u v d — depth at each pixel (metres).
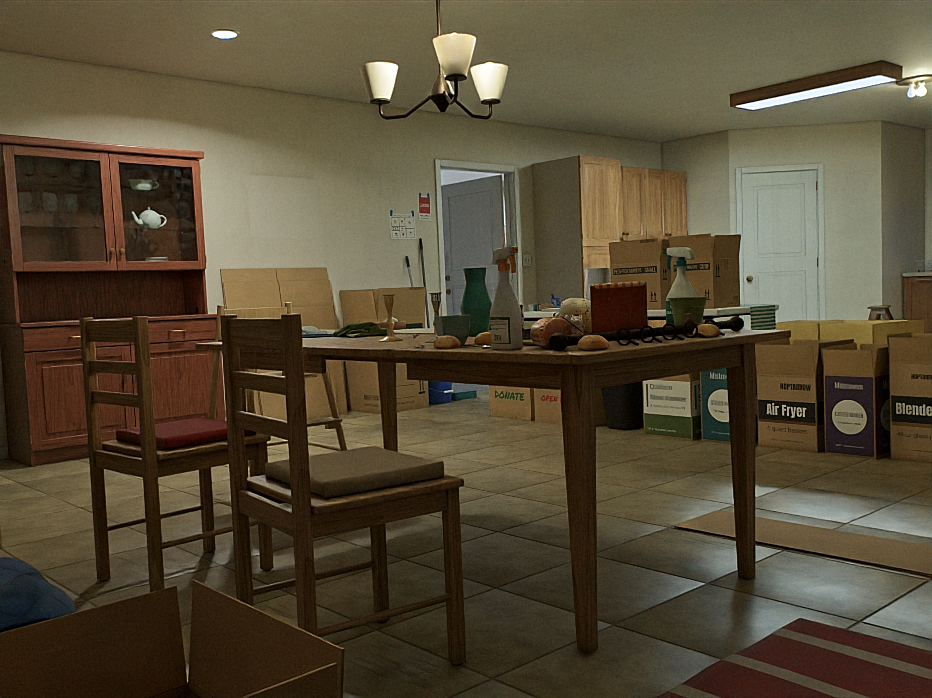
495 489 4.121
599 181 8.459
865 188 9.437
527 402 6.255
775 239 9.522
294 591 2.810
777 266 9.537
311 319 6.961
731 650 2.225
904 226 9.831
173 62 5.937
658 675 2.099
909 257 9.936
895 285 9.715
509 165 8.478
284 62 6.033
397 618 2.534
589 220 8.374
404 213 7.664
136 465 2.780
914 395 4.351
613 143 9.530
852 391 4.507
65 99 5.806
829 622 2.384
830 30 5.882
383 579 2.493
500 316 2.340
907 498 3.663
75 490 4.539
